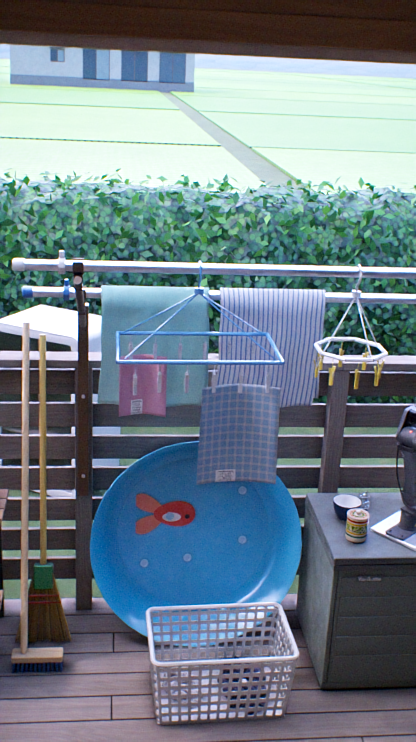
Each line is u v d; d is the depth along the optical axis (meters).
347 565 2.992
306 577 3.413
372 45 1.021
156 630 3.395
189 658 3.231
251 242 5.279
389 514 3.283
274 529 3.519
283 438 3.469
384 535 3.122
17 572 3.549
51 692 3.102
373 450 3.528
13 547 3.510
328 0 1.002
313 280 5.425
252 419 2.720
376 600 3.057
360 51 1.057
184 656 3.322
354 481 3.566
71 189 5.320
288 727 2.993
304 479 3.540
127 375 2.920
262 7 0.997
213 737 2.933
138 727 2.961
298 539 3.375
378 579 3.028
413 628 3.113
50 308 4.543
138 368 2.931
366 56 1.059
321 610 3.167
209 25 0.996
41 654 3.194
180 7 0.989
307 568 3.397
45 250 5.156
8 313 5.295
